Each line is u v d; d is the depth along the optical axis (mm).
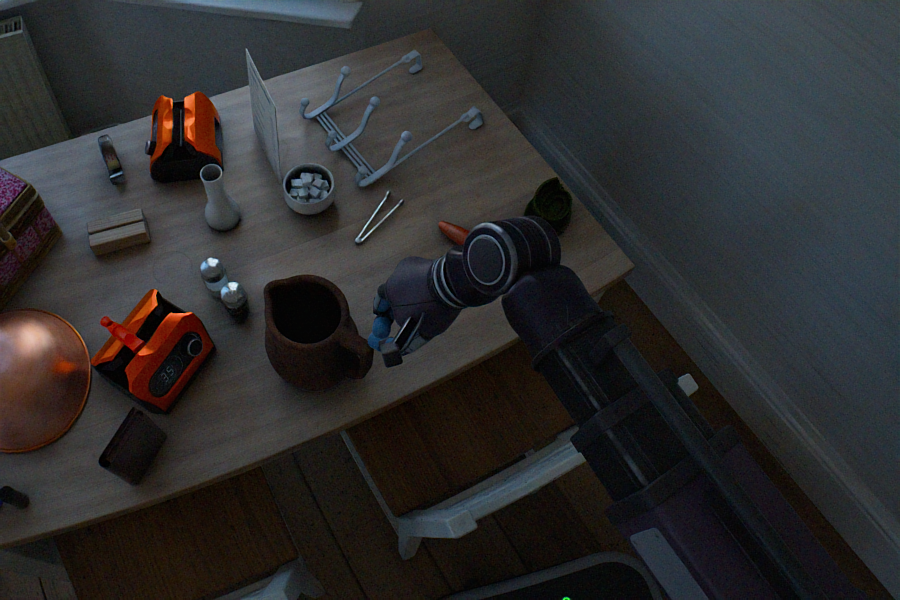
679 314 1547
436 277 599
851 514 1053
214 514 862
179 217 1030
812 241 1141
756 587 291
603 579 921
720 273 1408
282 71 1634
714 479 341
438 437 1007
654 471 375
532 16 1819
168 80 1712
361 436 1002
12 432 672
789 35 1111
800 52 1095
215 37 1587
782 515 330
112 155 1053
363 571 1103
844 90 1021
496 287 531
